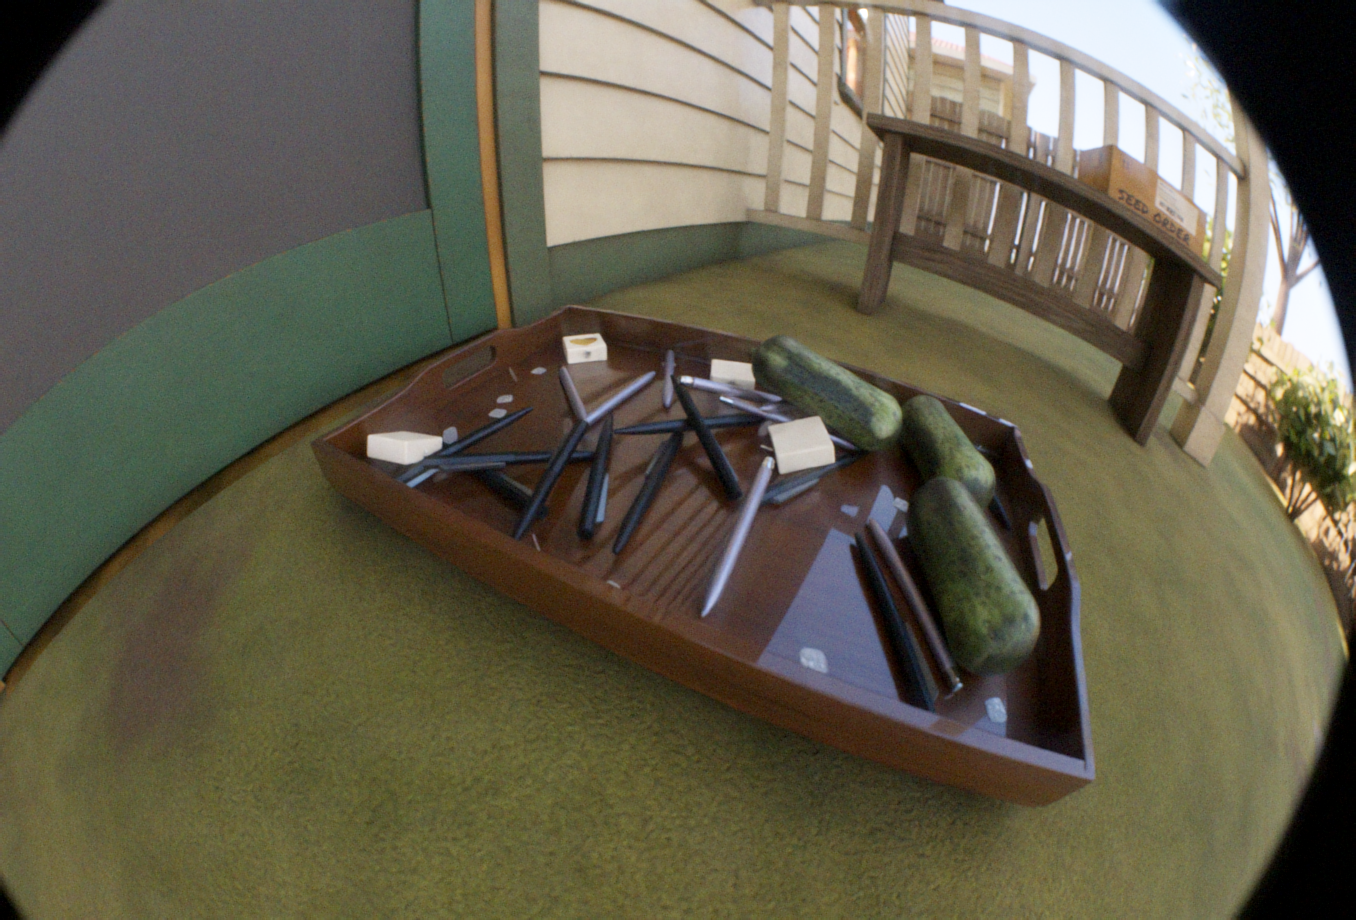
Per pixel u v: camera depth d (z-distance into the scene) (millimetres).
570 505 305
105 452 234
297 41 191
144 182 159
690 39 586
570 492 315
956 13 364
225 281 292
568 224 648
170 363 275
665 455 332
